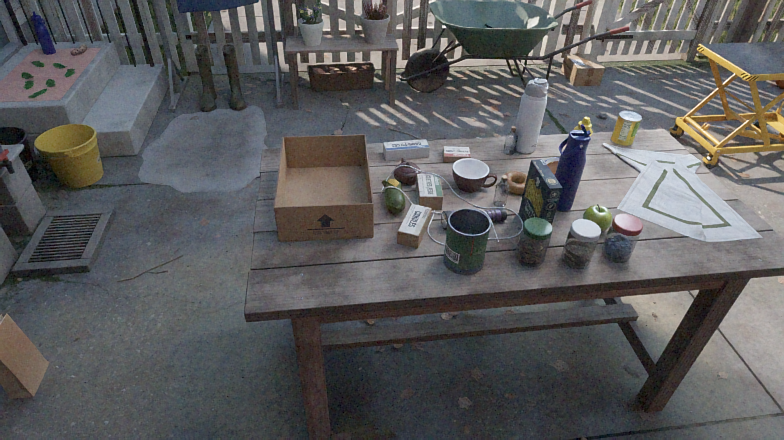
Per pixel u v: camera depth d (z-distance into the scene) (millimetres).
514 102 3847
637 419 1883
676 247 1421
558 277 1320
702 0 4236
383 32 3464
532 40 3553
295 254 1363
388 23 3633
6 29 3467
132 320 2180
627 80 4212
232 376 1982
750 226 1499
